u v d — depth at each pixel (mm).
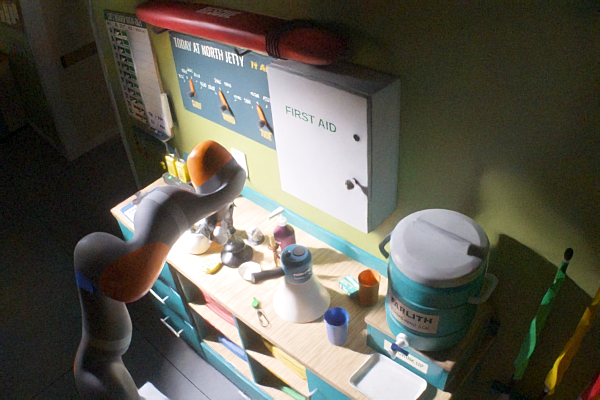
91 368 1232
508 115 1132
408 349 1420
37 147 4519
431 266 1183
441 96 1245
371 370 1496
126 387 1240
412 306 1257
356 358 1541
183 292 2120
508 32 1012
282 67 1402
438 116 1287
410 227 1292
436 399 1397
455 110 1237
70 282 3075
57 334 2733
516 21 982
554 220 1186
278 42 1302
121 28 2202
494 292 1475
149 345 2675
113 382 1221
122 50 2289
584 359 1327
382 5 1210
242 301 1754
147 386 1676
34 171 4177
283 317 1678
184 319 2300
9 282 3085
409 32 1202
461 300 1216
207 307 2139
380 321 1468
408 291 1235
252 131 1888
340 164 1426
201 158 1307
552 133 1068
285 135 1530
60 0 3499
